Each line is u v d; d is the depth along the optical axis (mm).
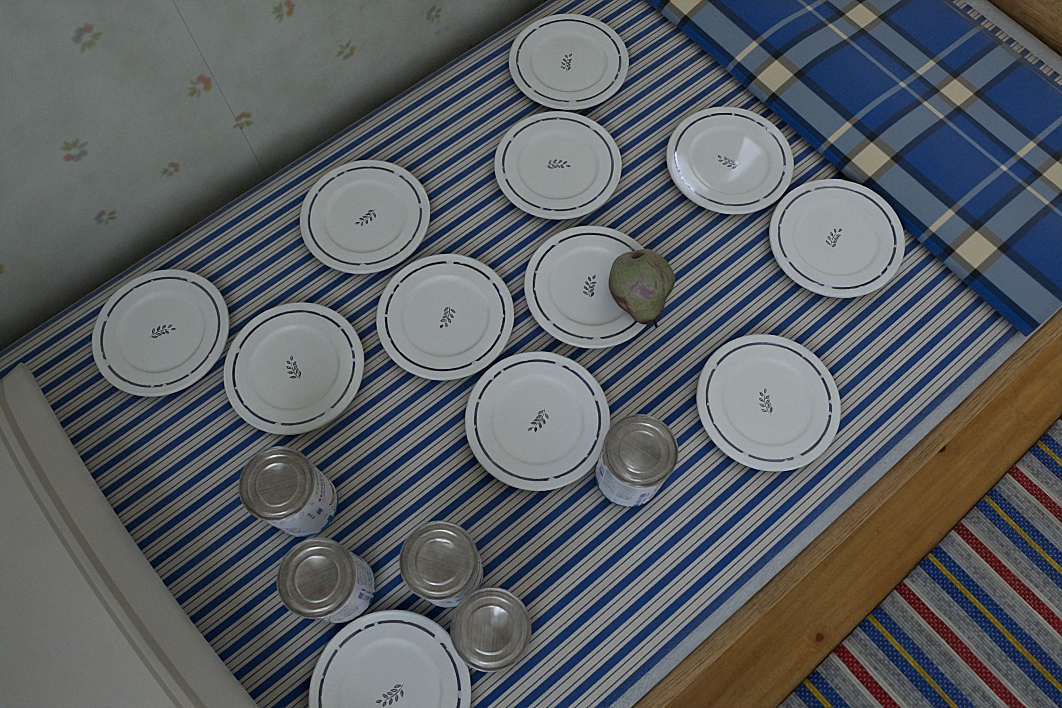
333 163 1035
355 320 955
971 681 1223
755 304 958
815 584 1284
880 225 973
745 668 1239
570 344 928
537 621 829
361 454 895
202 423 910
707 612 830
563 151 1028
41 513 759
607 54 1079
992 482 1341
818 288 949
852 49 1066
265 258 985
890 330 944
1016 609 1261
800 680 1232
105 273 1082
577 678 808
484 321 943
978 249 951
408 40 1129
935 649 1241
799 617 1266
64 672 696
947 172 985
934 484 1341
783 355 919
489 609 730
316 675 797
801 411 899
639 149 1039
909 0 1106
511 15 1239
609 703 800
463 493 878
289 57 1008
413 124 1056
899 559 1297
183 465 892
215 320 940
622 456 781
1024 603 1264
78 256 1026
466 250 988
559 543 858
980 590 1272
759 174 1014
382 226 990
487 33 1235
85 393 923
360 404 917
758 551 853
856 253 968
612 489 821
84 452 898
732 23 1077
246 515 871
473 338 935
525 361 918
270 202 1014
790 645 1251
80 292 1078
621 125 1053
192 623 776
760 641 1254
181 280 959
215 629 829
